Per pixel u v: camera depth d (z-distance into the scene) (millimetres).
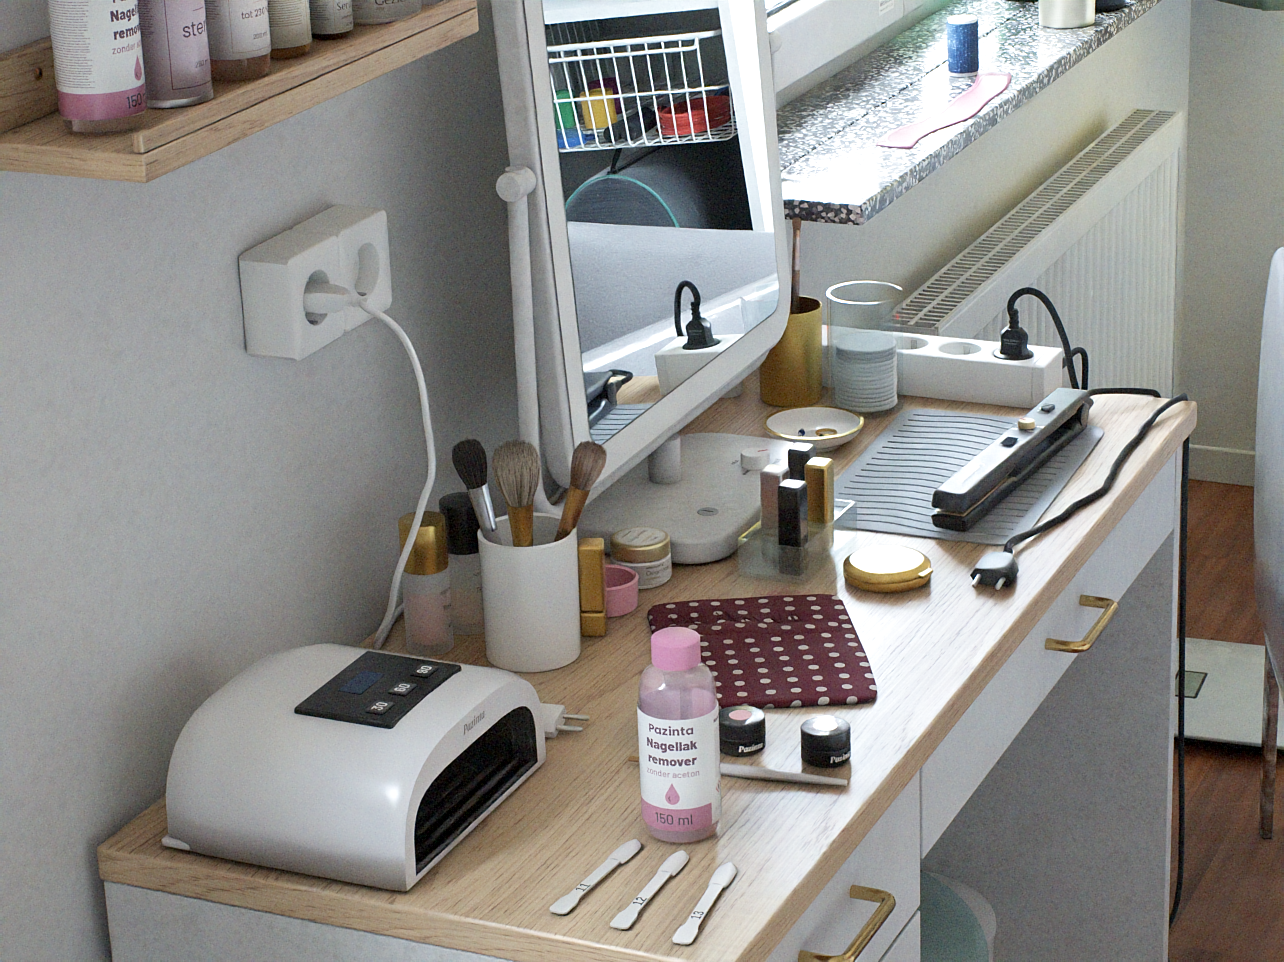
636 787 2077
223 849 1990
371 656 2070
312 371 2240
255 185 2137
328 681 2034
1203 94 4514
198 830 1995
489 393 2511
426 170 2367
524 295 2273
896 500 2564
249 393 2162
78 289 1954
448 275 2420
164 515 2078
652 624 2325
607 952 1875
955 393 2800
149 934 2029
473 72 2420
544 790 2078
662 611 2348
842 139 3156
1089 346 3797
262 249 2135
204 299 2093
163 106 1887
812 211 2940
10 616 1926
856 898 2066
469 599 2323
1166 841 2918
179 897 2007
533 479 2195
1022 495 2564
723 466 2593
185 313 2073
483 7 2423
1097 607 2522
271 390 2189
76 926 2036
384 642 2326
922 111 3257
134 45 1817
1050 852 2974
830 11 3354
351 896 1946
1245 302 4595
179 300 2065
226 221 2108
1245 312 4601
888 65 3468
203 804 1987
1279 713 3859
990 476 2510
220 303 2113
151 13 1867
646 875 1957
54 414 1945
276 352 2139
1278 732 3808
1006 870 3002
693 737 1966
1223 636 4151
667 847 1992
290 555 2241
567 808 2051
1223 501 4625
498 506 2550
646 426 2449
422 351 2395
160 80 1881
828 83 3395
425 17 2076
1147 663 2862
